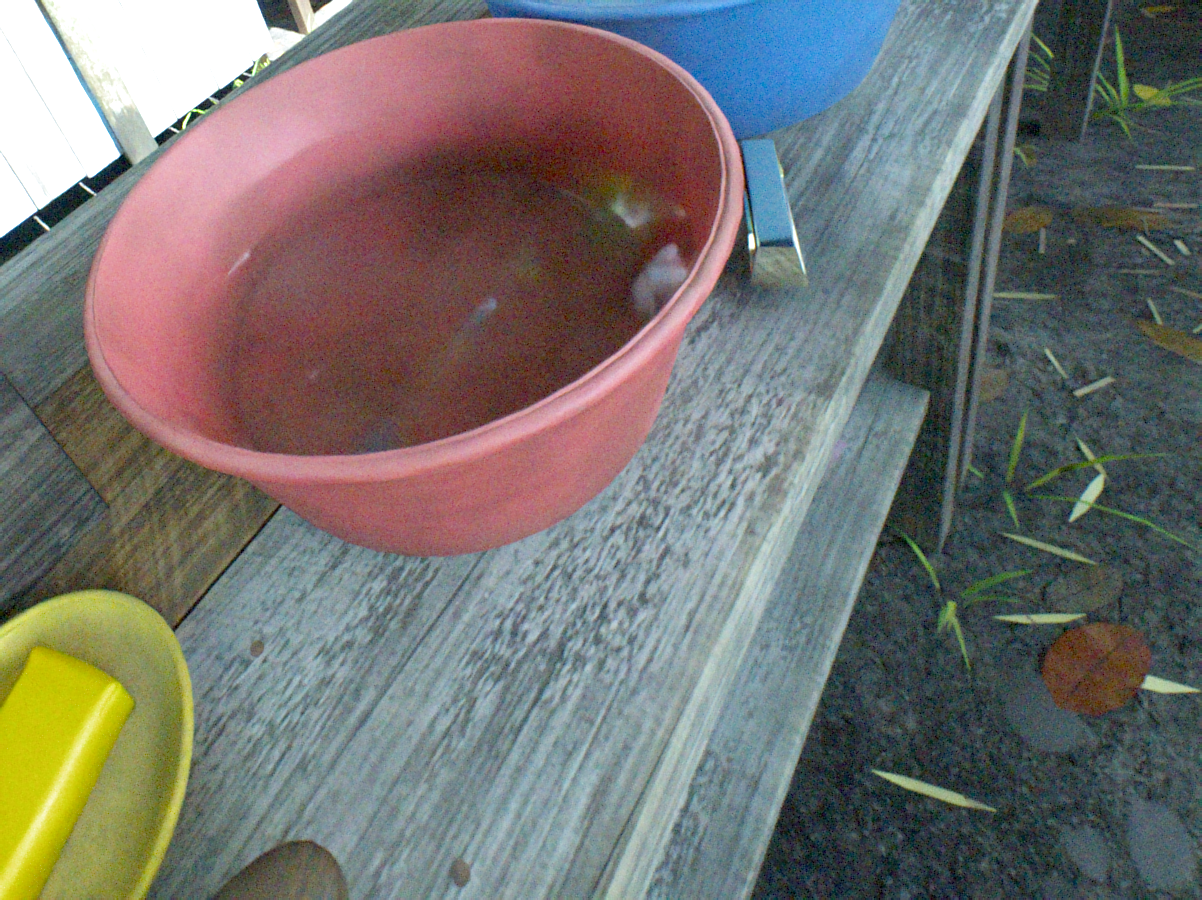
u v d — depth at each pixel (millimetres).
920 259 697
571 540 341
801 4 431
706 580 313
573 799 273
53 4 1826
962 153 476
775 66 463
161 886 289
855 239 423
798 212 450
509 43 479
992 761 754
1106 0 1162
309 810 293
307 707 320
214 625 359
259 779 306
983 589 857
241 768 310
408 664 321
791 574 682
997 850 710
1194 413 935
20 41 1890
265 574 371
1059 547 868
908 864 718
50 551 405
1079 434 950
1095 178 1227
